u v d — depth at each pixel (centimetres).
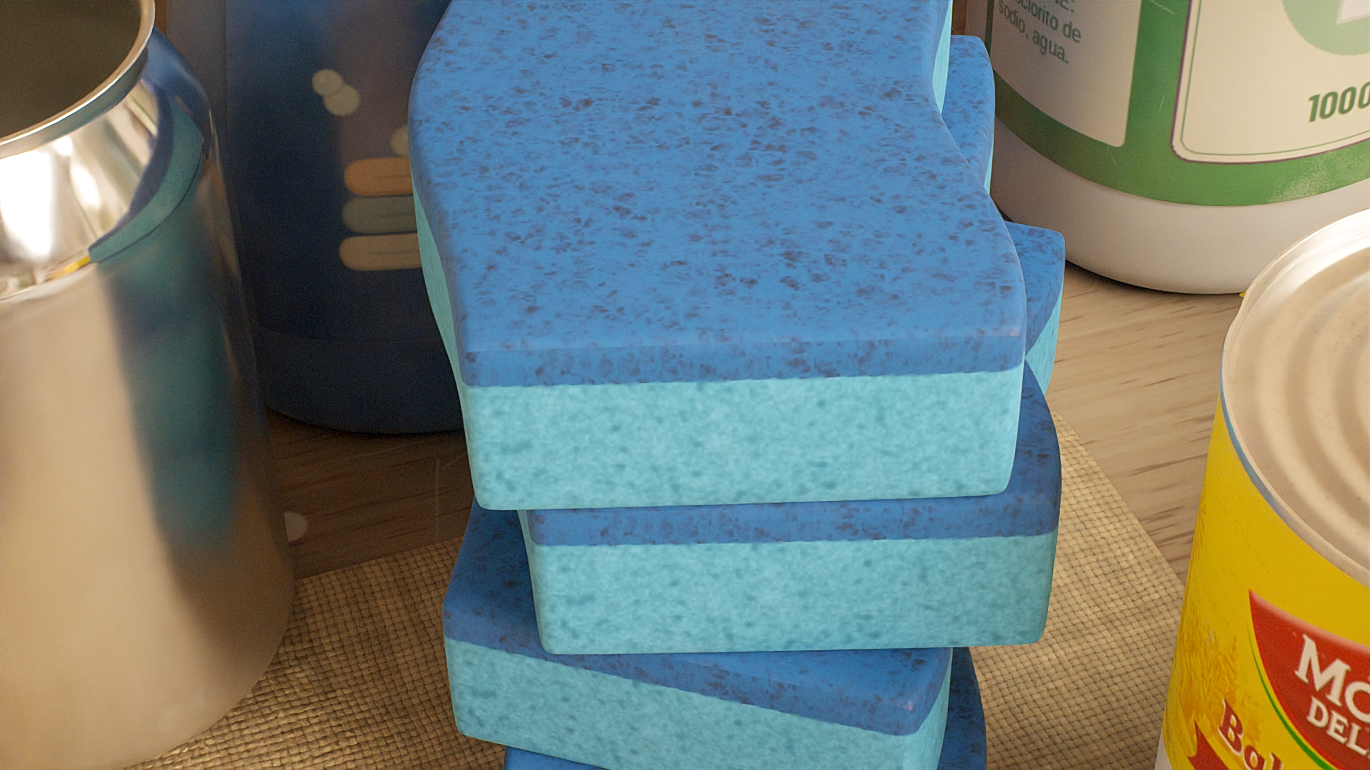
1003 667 38.3
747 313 28.1
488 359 27.9
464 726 33.7
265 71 37.5
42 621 33.8
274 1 36.7
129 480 33.0
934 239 29.0
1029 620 31.0
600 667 32.0
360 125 37.8
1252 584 27.6
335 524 41.1
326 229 39.1
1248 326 29.0
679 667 31.6
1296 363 28.4
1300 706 27.5
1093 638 38.7
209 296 32.9
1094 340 44.1
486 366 28.0
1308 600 26.6
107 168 30.7
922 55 31.8
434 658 38.7
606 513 29.7
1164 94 41.7
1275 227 43.4
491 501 29.4
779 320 28.0
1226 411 27.5
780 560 30.2
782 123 30.8
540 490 29.3
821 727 31.5
